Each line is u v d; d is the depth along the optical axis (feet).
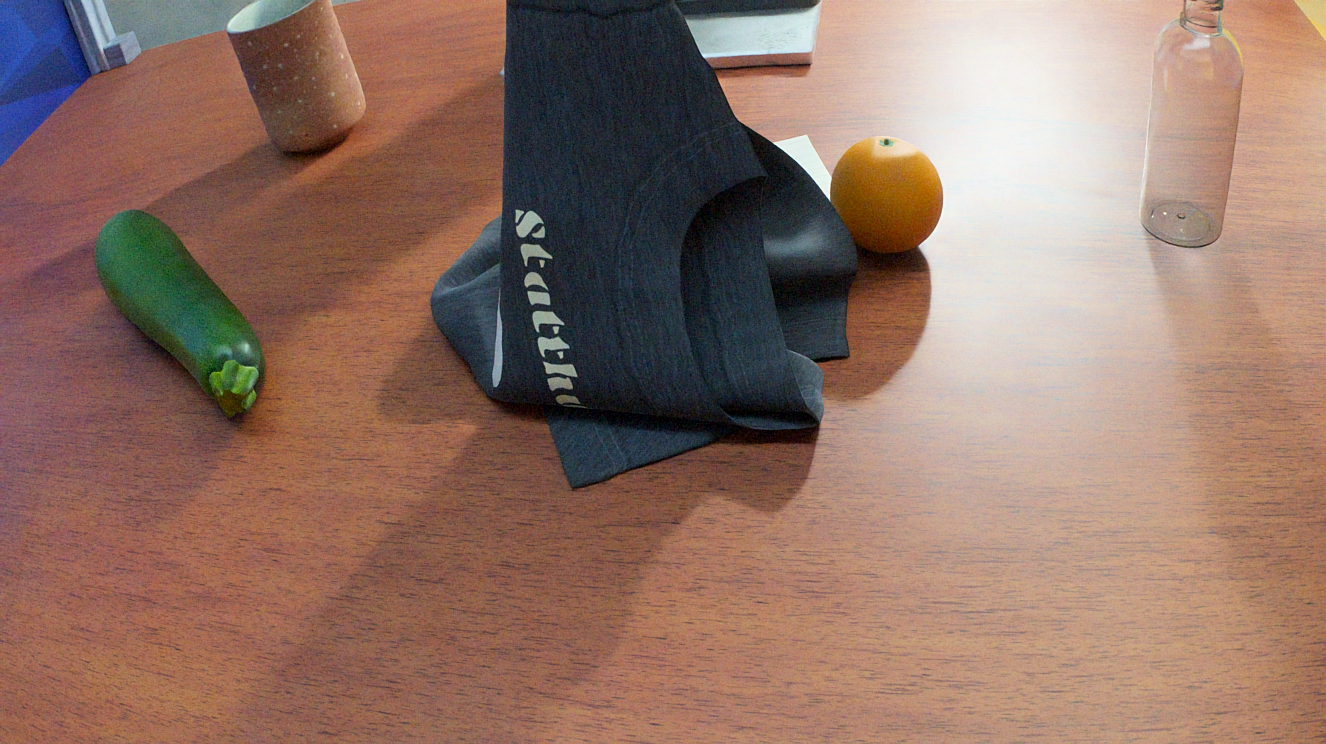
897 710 0.929
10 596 1.228
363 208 1.796
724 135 1.182
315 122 1.931
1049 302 1.303
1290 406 1.090
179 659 1.110
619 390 1.220
